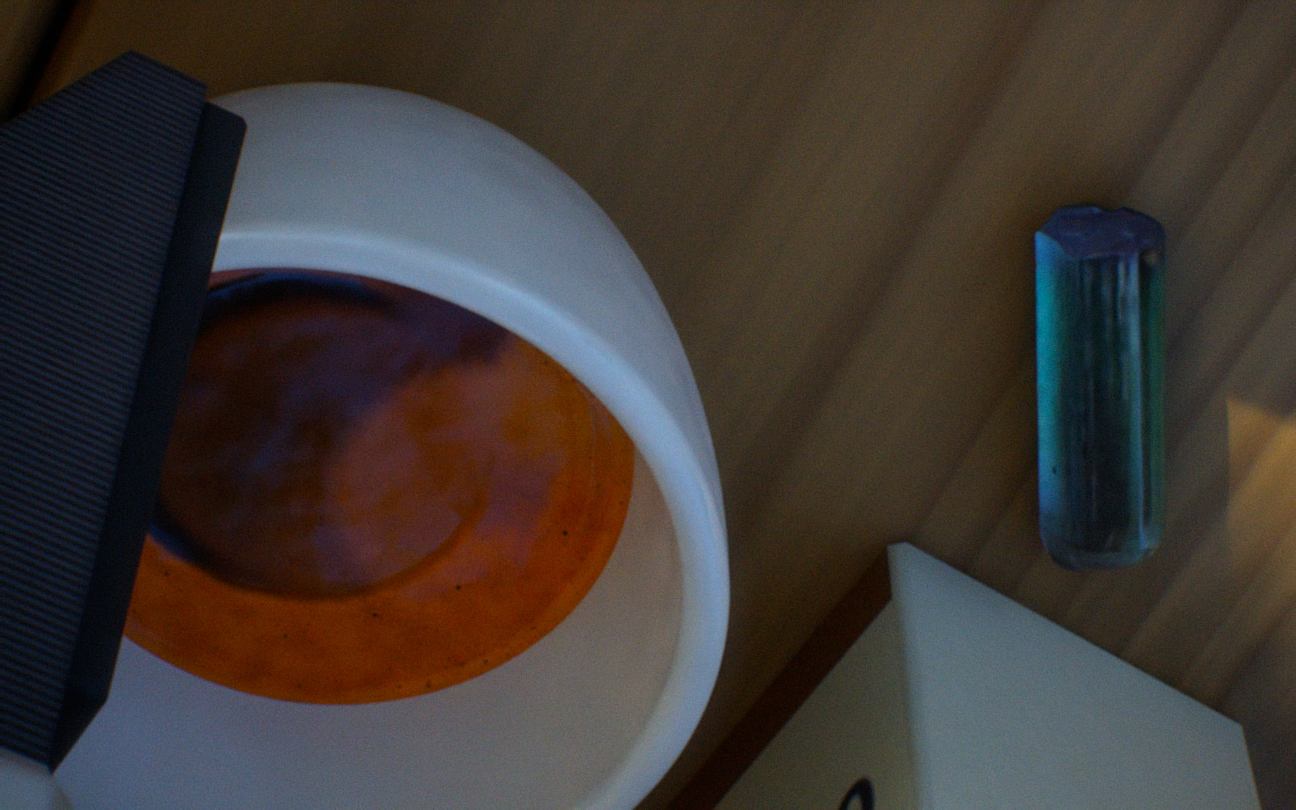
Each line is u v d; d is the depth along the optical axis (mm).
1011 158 284
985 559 306
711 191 286
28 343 112
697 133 283
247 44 278
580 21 277
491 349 262
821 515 303
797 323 293
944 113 282
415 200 240
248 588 273
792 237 288
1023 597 308
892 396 297
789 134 283
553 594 274
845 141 283
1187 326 293
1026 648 301
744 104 281
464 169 247
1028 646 302
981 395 297
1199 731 309
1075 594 308
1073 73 280
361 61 279
